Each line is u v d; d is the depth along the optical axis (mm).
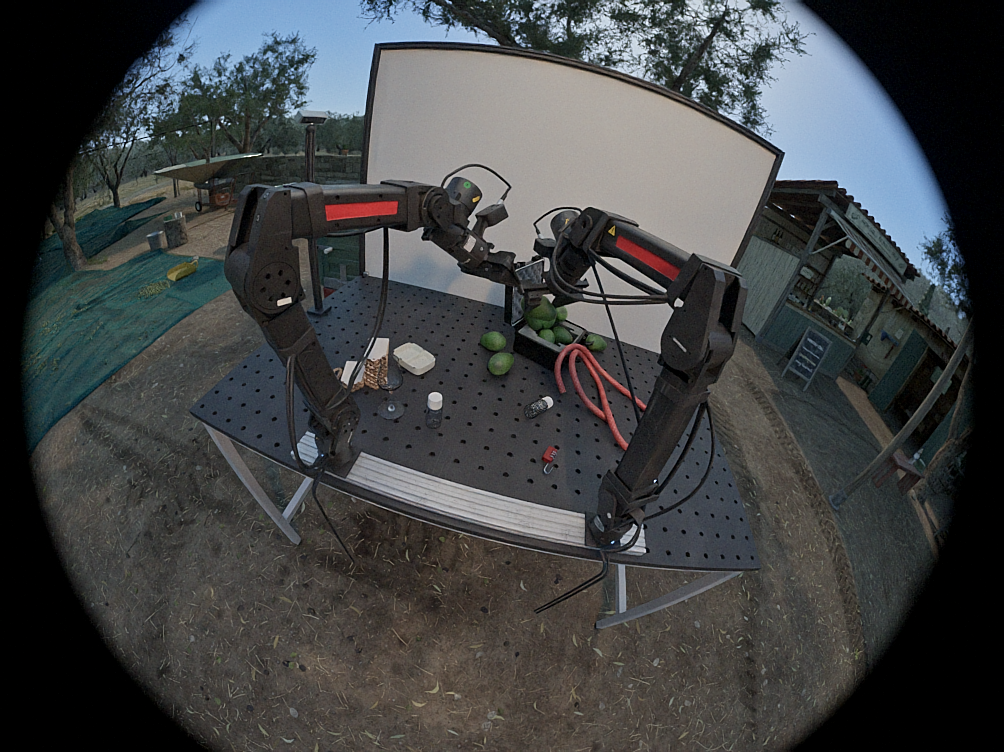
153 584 616
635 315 1067
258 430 526
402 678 750
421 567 1105
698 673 817
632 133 713
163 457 1055
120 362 1347
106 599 408
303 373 328
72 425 822
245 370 637
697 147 685
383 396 683
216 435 564
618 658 899
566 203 886
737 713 614
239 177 6149
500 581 1121
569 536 490
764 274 4309
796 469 1973
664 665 865
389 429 616
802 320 3873
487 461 606
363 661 763
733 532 546
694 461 708
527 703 742
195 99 3239
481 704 723
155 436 1112
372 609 925
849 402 3642
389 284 1129
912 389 4187
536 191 880
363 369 706
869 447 2593
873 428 3141
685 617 1043
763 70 1961
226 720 374
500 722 675
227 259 239
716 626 995
